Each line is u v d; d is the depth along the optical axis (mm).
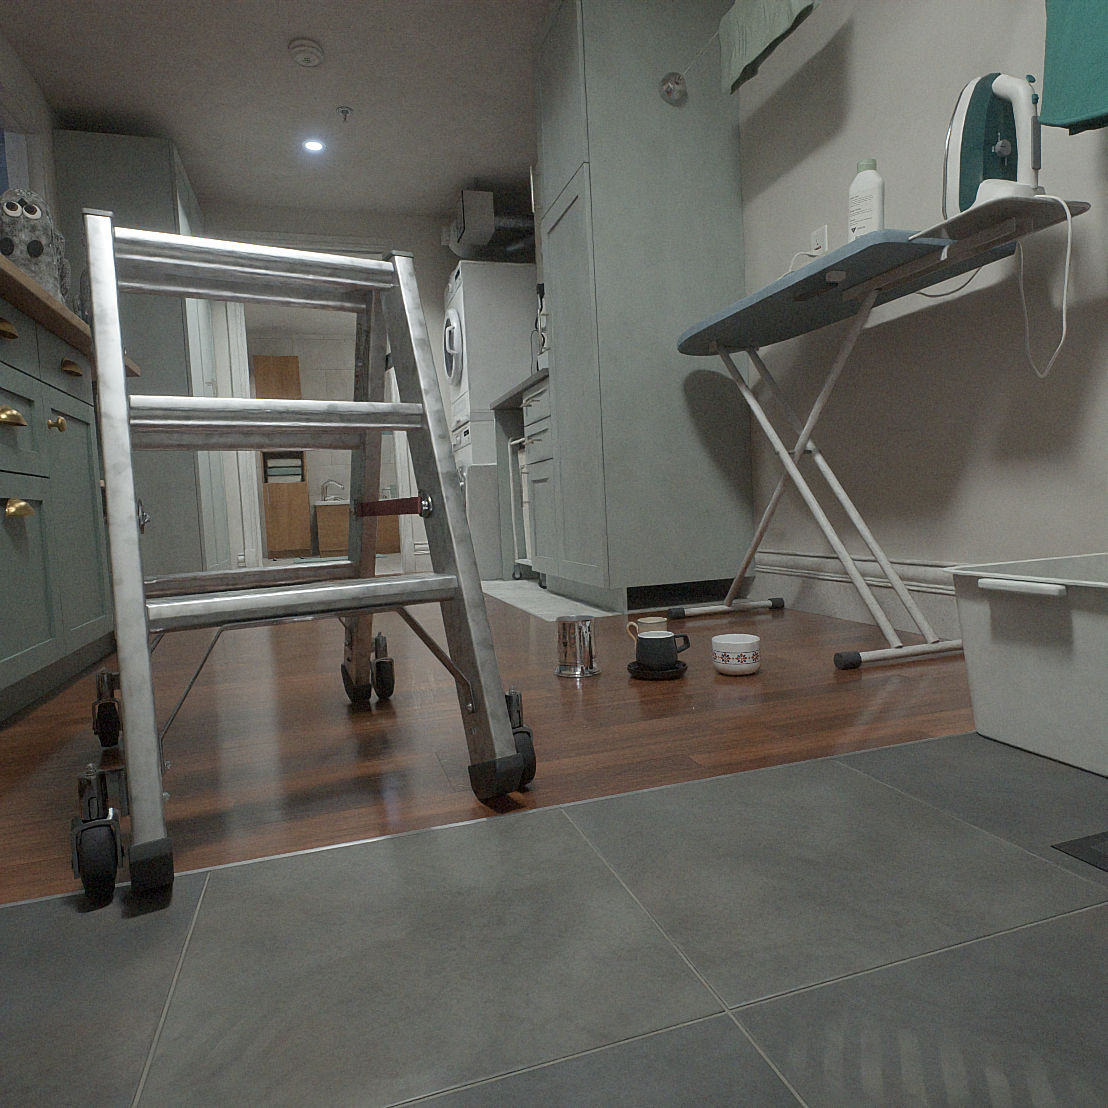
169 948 658
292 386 7143
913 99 1824
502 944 638
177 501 3436
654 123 2448
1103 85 1134
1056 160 1491
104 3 2632
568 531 2807
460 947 637
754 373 2560
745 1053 499
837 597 2195
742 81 2082
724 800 917
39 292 1492
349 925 680
